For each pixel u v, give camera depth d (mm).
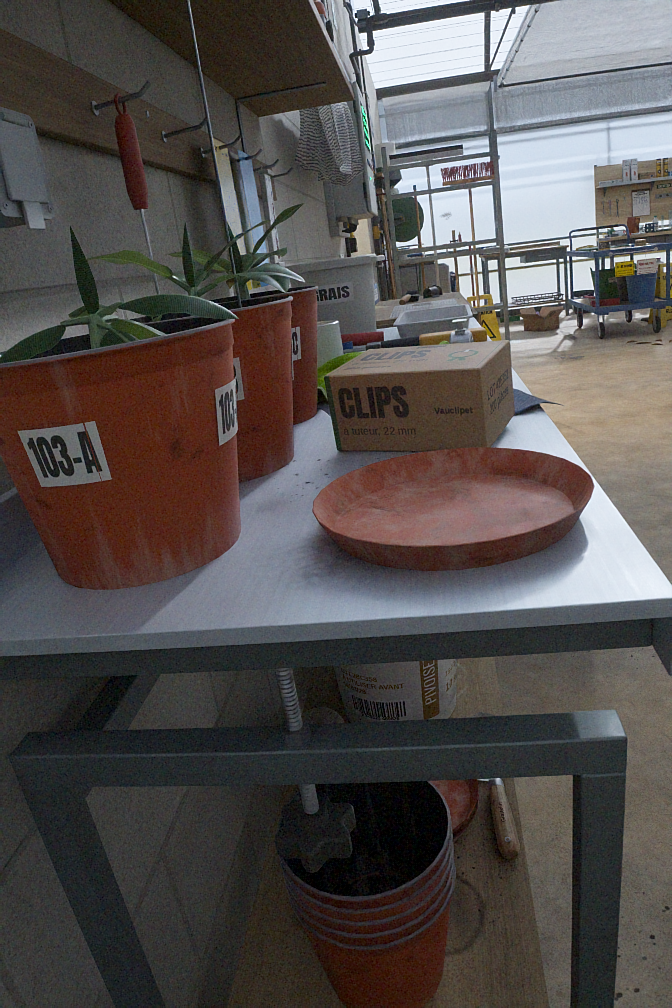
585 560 402
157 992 614
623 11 5534
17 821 532
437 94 7911
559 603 360
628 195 8280
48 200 567
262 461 650
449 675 1173
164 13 894
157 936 744
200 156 1095
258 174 1496
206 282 1134
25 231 618
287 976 795
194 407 431
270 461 658
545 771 440
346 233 2987
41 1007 530
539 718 453
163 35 977
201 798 914
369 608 384
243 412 619
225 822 994
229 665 431
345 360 1014
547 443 631
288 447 680
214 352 437
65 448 405
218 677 1026
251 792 1127
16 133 517
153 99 958
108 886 553
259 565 460
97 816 651
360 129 2621
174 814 824
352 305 1540
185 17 921
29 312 616
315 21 1016
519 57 6614
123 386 397
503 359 664
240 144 1434
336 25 3846
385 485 567
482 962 778
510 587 384
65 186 696
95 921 547
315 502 500
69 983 572
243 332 592
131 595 443
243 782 472
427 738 451
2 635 413
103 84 758
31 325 618
